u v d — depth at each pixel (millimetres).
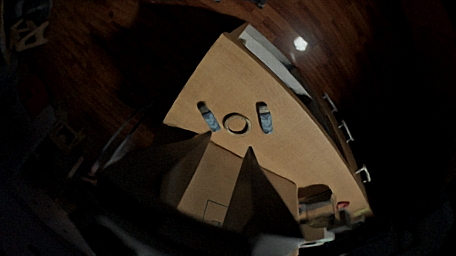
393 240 853
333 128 410
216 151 258
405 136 941
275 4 720
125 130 1973
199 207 183
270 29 841
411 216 766
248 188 69
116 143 2345
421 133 713
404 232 753
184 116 245
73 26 953
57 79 1615
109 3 812
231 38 162
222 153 261
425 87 439
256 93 191
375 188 1744
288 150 246
